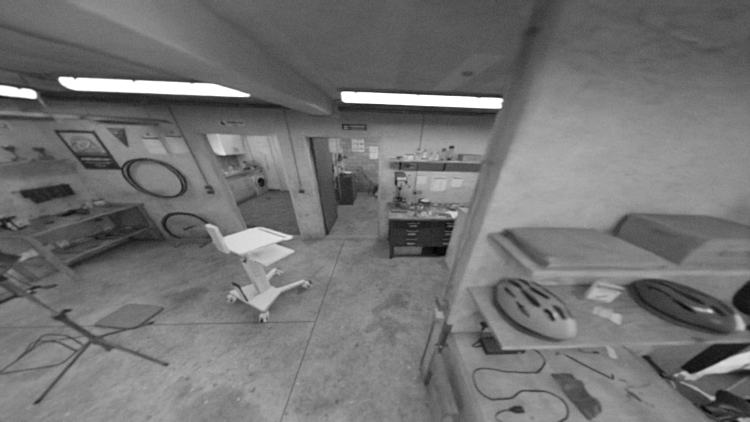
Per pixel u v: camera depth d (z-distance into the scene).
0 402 1.284
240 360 1.562
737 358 1.415
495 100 1.499
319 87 1.449
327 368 1.527
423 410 1.309
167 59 0.546
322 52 0.826
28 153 2.260
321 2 0.513
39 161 2.229
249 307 2.036
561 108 0.474
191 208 2.973
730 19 0.396
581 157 0.544
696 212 0.667
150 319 1.875
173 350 1.618
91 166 2.567
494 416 0.727
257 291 2.045
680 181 0.600
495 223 0.655
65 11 0.332
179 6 0.471
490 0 0.484
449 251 1.047
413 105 2.141
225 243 1.571
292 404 1.318
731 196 0.637
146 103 2.157
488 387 0.812
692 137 0.527
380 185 2.892
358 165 5.833
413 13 0.545
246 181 5.056
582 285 0.849
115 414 1.247
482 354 0.935
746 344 1.120
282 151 2.575
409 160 2.496
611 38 0.406
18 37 0.774
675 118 0.498
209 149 2.590
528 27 0.435
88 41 0.447
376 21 0.590
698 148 0.544
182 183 2.659
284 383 1.427
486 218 0.649
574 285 0.848
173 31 0.458
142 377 1.436
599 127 0.503
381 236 3.421
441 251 2.986
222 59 0.600
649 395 0.802
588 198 0.617
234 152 4.976
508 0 0.482
